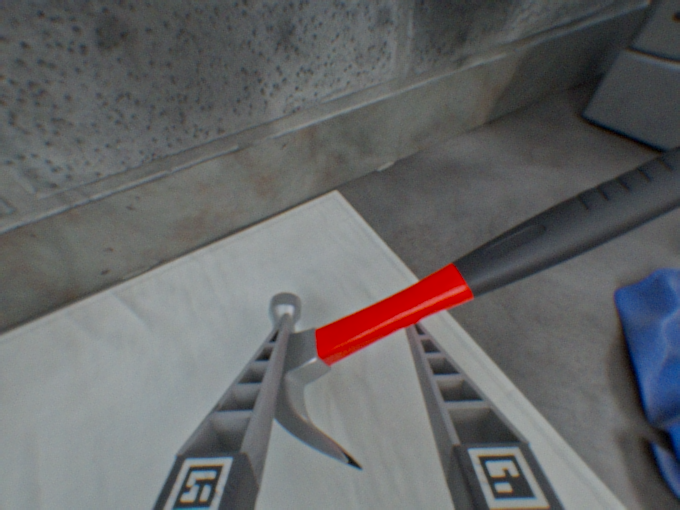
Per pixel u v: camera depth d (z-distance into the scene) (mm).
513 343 266
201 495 102
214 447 134
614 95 417
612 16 483
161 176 296
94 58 218
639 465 207
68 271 307
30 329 311
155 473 224
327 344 191
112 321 310
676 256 309
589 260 313
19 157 233
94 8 202
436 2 319
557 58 476
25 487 225
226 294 320
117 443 239
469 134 477
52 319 317
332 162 386
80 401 261
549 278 304
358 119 362
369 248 345
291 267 336
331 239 358
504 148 447
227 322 299
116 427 246
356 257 338
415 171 428
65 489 222
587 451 214
